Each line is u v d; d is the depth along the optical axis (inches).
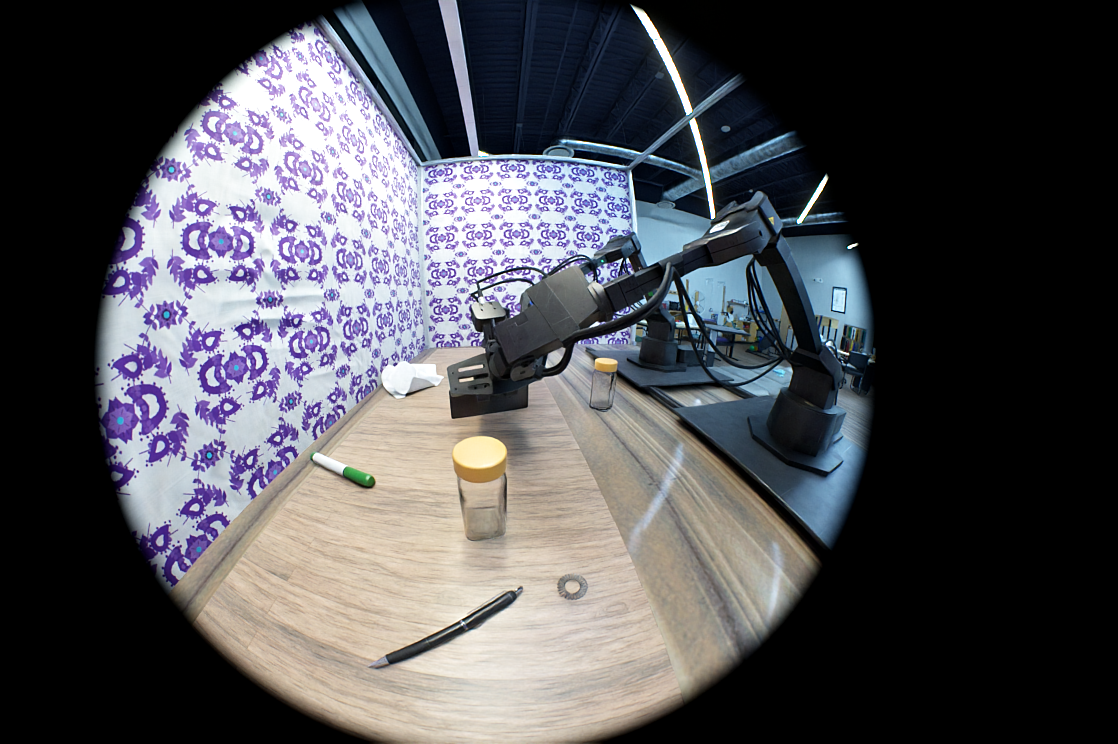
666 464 11.21
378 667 3.19
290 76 5.59
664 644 3.04
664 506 8.49
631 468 11.52
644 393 21.00
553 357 35.44
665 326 24.56
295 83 6.36
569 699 2.32
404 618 4.96
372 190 21.59
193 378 6.08
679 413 14.60
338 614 4.58
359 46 27.80
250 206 7.91
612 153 120.54
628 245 19.22
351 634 4.03
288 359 12.86
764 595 2.58
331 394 17.58
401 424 17.71
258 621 3.14
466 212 38.35
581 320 8.55
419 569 6.89
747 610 2.55
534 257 40.39
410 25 43.86
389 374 23.15
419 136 97.28
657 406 18.15
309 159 11.25
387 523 8.92
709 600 3.71
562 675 3.07
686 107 46.32
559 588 5.97
